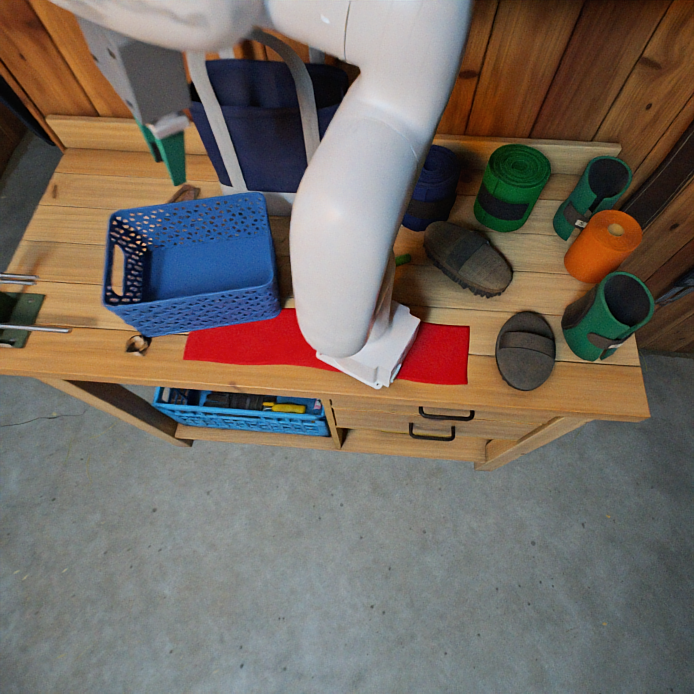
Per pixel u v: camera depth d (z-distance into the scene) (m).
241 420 1.298
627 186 0.737
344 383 0.730
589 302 0.680
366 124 0.295
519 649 1.307
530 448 1.120
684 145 0.787
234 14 0.243
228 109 0.659
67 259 0.839
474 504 1.476
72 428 1.598
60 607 1.364
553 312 0.781
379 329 0.638
